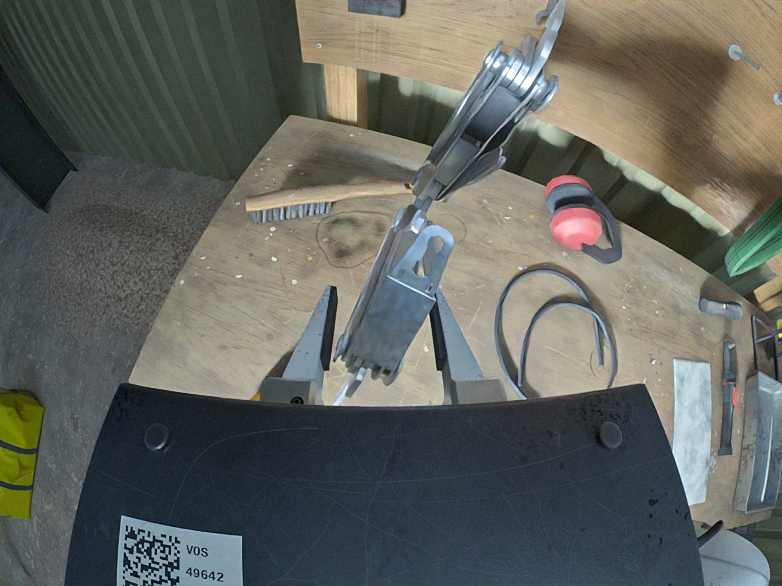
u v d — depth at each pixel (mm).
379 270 154
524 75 75
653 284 513
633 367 445
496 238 523
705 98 263
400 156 583
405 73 469
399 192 530
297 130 603
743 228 392
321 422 56
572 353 451
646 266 529
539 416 57
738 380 436
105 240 1313
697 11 165
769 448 358
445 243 88
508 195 563
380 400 414
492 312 471
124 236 1346
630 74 311
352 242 503
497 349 442
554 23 68
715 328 485
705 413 407
